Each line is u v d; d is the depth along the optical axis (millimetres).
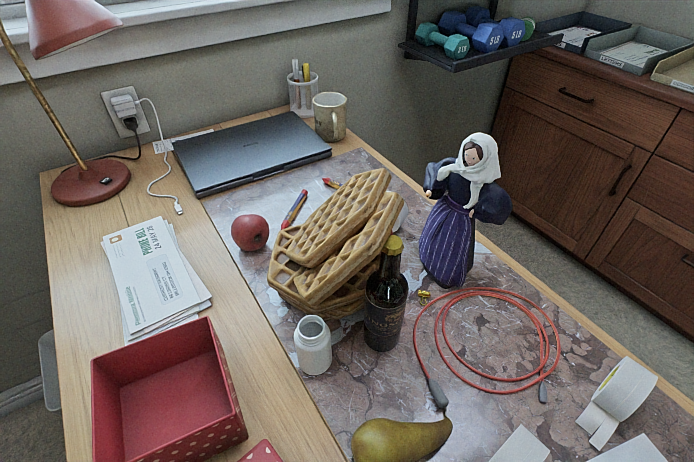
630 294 1521
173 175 858
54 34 510
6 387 1158
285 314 593
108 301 612
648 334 1412
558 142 1473
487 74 1519
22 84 761
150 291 611
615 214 1382
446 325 580
